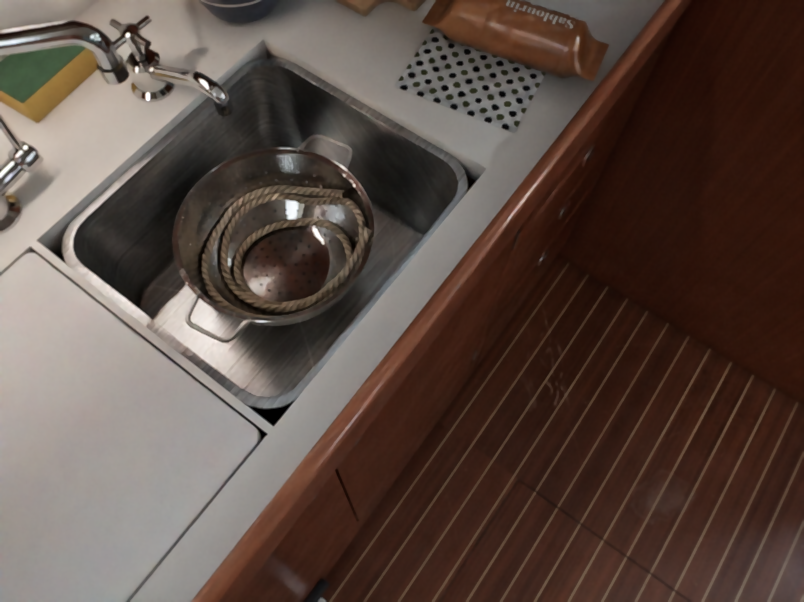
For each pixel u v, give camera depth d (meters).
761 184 1.122
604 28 0.805
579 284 1.655
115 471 0.568
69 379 0.604
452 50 0.785
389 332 0.627
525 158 0.717
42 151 0.717
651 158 1.235
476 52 0.783
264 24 0.803
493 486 1.438
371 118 0.758
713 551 1.382
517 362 1.564
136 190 0.736
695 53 1.012
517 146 0.724
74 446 0.577
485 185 0.701
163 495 0.560
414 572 1.360
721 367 1.562
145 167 0.729
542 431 1.492
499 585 1.351
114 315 0.645
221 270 0.817
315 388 0.602
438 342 0.793
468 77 0.766
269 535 0.523
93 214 0.701
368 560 1.370
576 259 1.649
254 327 0.822
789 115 0.992
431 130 0.733
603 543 1.388
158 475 0.567
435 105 0.749
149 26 0.800
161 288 0.844
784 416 1.511
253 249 0.850
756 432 1.494
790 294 1.277
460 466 1.456
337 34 0.796
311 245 0.854
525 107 0.747
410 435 1.116
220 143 0.815
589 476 1.449
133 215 0.754
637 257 1.489
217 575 0.504
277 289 0.825
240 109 0.812
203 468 0.570
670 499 1.428
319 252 0.849
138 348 0.618
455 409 1.512
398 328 0.628
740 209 1.194
